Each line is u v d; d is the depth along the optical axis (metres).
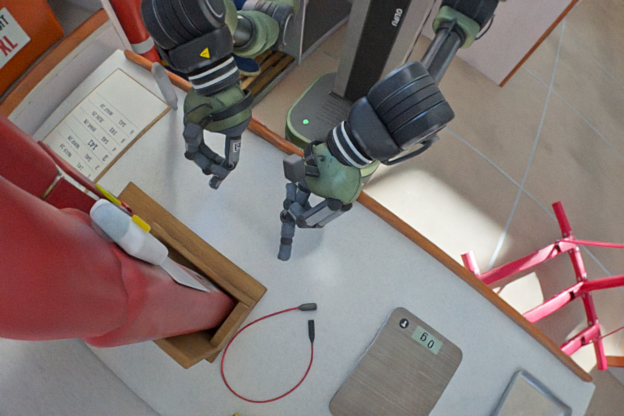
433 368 0.479
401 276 0.533
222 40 0.290
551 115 1.739
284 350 0.498
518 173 1.596
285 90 1.651
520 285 1.431
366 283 0.529
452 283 0.533
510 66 1.581
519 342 0.508
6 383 0.256
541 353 0.503
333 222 0.552
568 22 2.116
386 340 0.489
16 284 0.074
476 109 1.692
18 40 0.468
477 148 1.618
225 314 0.421
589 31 2.129
